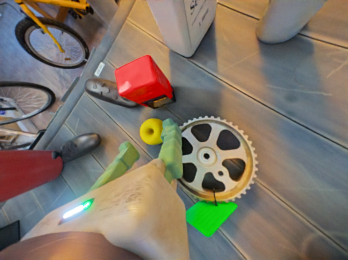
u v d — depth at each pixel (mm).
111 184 67
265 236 174
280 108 175
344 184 155
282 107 175
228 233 187
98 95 231
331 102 161
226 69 200
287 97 174
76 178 287
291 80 174
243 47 194
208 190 191
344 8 165
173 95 219
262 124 180
